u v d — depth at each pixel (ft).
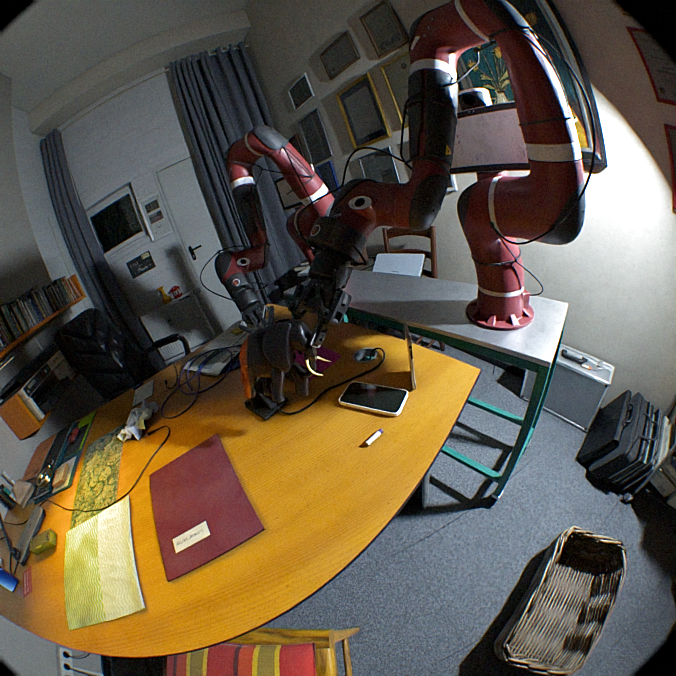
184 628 0.736
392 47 2.581
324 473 1.532
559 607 1.150
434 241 4.557
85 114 4.378
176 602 0.879
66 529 1.300
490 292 1.975
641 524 1.174
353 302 3.279
